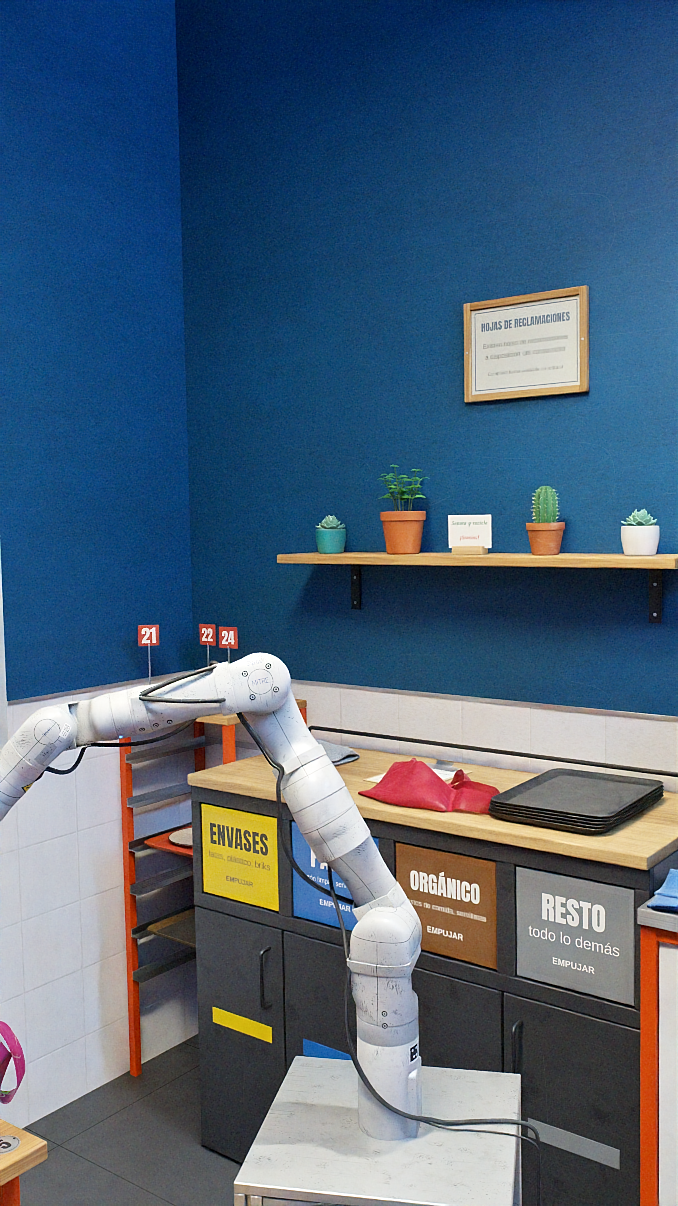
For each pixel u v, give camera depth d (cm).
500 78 269.9
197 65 330.2
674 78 244.2
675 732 254.4
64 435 306.0
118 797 325.5
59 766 308.0
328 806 162.3
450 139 279.6
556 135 262.1
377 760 293.9
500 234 272.9
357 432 303.6
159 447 334.3
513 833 225.2
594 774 256.6
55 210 301.3
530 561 251.8
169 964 336.0
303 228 310.1
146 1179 277.1
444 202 281.9
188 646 346.5
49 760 159.8
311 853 260.5
